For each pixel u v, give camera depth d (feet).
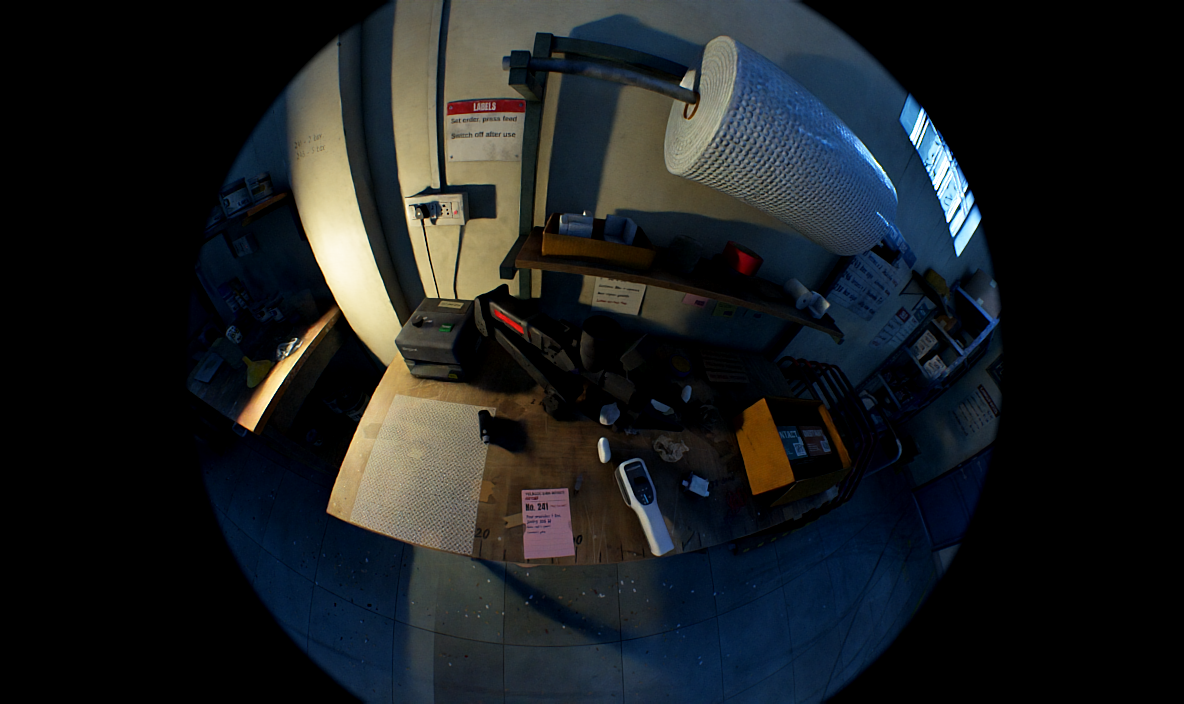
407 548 2.527
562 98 1.133
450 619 1.997
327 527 2.129
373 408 1.624
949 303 2.064
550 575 2.852
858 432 2.229
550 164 1.524
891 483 4.500
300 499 2.147
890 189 0.635
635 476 1.581
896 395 3.383
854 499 4.128
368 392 3.460
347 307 2.017
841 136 0.537
